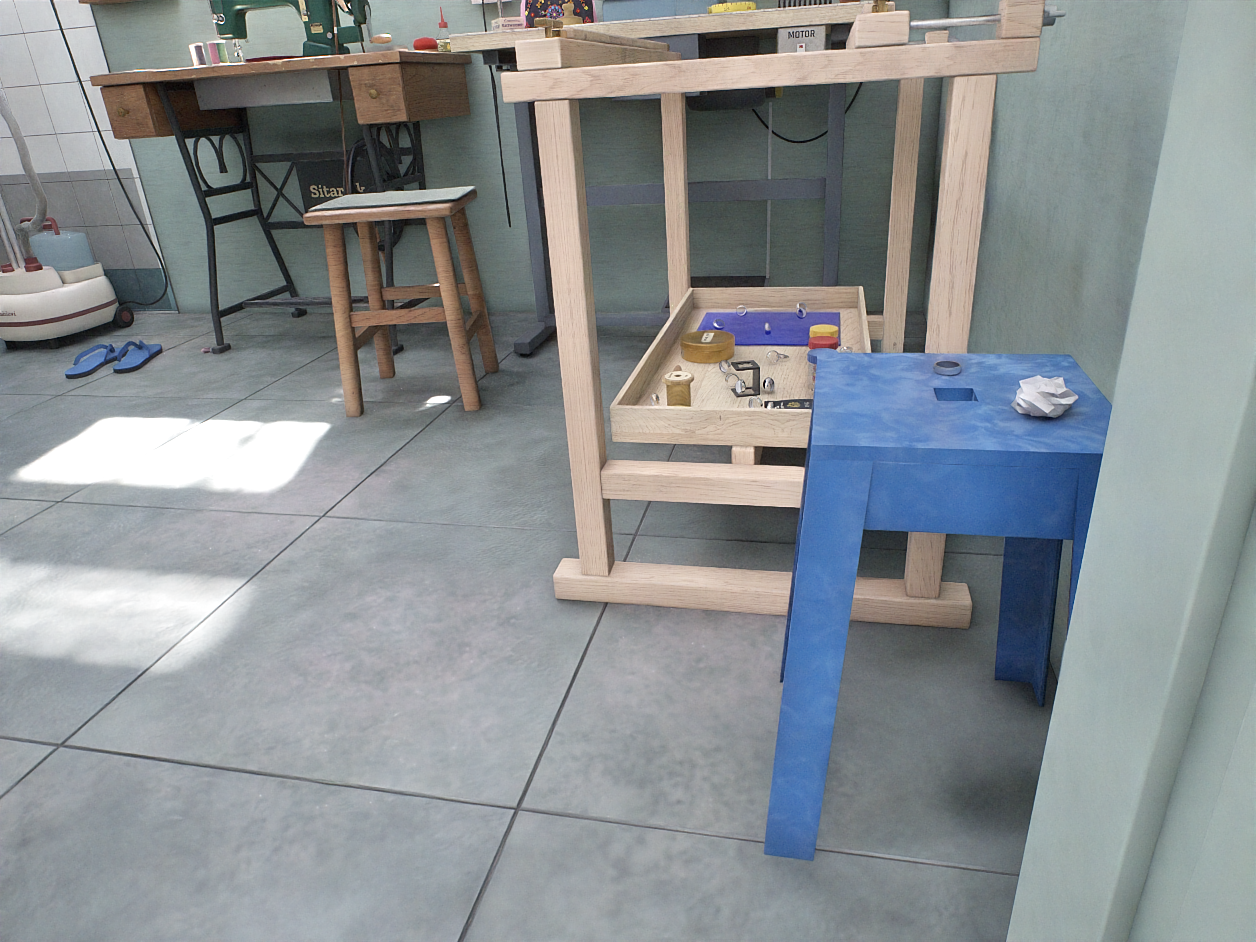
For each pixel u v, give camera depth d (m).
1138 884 0.354
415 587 1.219
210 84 2.252
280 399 2.041
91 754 0.936
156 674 1.064
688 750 0.891
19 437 1.904
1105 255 0.847
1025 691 0.943
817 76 0.828
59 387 2.246
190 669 1.070
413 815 0.831
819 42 1.753
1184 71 0.308
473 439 1.730
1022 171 1.229
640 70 0.860
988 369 0.745
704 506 1.399
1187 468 0.299
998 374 0.732
